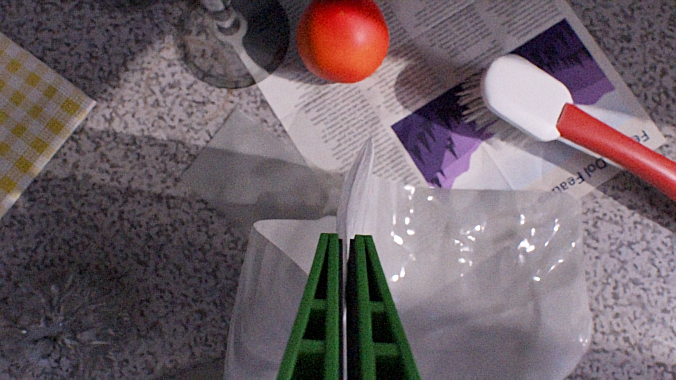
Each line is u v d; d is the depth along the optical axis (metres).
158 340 0.286
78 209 0.295
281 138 0.302
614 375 0.287
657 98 0.308
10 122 0.299
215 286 0.290
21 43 0.308
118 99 0.304
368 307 0.082
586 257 0.295
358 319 0.080
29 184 0.297
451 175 0.300
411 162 0.300
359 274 0.090
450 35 0.311
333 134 0.302
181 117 0.303
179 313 0.288
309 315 0.081
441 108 0.305
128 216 0.295
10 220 0.294
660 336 0.290
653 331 0.290
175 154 0.300
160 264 0.292
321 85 0.306
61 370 0.256
